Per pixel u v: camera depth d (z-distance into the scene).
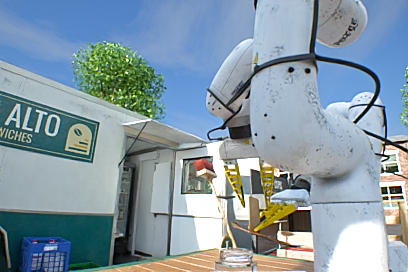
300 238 1.086
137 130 3.104
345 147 0.219
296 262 0.716
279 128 0.206
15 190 1.911
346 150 0.221
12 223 1.841
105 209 2.553
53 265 1.730
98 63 9.556
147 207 4.091
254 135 0.236
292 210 0.586
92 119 2.624
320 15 0.263
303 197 0.575
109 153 2.721
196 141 3.353
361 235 0.211
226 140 0.526
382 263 0.203
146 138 3.196
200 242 2.857
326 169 0.226
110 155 2.727
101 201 2.534
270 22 0.230
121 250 3.846
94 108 2.667
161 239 3.572
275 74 0.214
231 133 0.504
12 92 2.015
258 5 0.262
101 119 2.715
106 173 2.645
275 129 0.208
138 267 0.612
